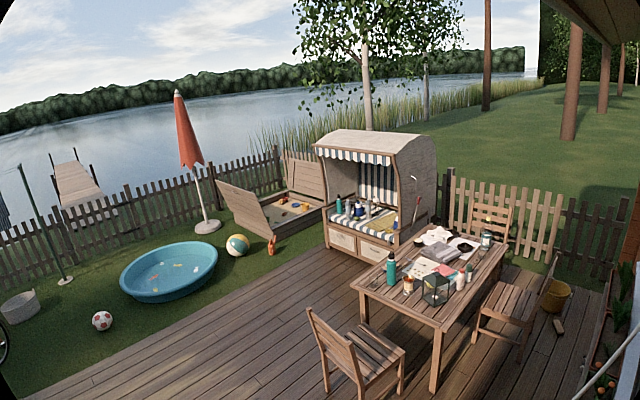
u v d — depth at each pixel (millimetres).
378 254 3717
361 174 4478
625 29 1647
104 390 2435
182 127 4686
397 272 2542
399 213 3353
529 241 3584
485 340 2663
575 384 2101
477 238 2911
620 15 1168
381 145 3290
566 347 2440
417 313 2088
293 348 2816
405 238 3526
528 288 3219
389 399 2256
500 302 2478
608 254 3013
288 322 3136
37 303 3476
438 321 2002
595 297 2923
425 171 3542
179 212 5568
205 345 2917
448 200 4271
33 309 3390
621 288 1845
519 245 3694
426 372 2443
